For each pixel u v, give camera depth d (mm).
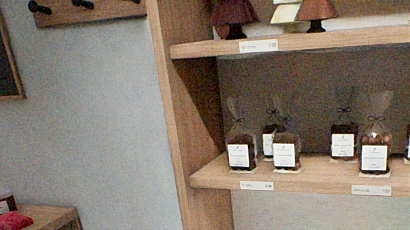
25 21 1422
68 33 1387
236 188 1104
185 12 1061
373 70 1116
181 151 1093
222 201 1357
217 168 1190
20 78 1528
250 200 1404
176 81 1045
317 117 1216
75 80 1454
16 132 1642
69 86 1472
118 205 1624
